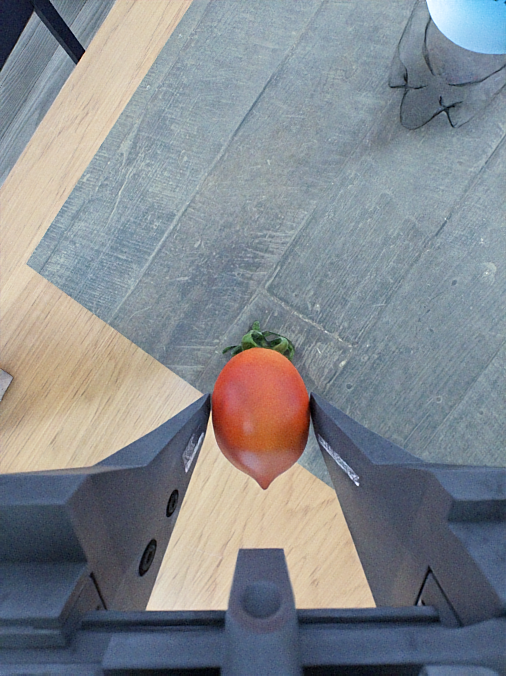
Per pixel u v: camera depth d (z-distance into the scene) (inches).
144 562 2.55
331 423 3.61
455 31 4.14
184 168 6.62
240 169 6.48
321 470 6.19
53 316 6.95
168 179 6.66
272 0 6.47
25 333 7.02
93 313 6.80
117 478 2.11
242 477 6.40
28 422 6.97
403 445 6.02
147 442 2.98
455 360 5.94
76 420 6.84
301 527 6.25
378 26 6.22
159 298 6.63
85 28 39.27
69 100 7.00
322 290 6.25
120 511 2.17
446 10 4.06
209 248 6.53
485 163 5.94
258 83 6.47
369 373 6.12
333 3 6.33
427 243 6.04
